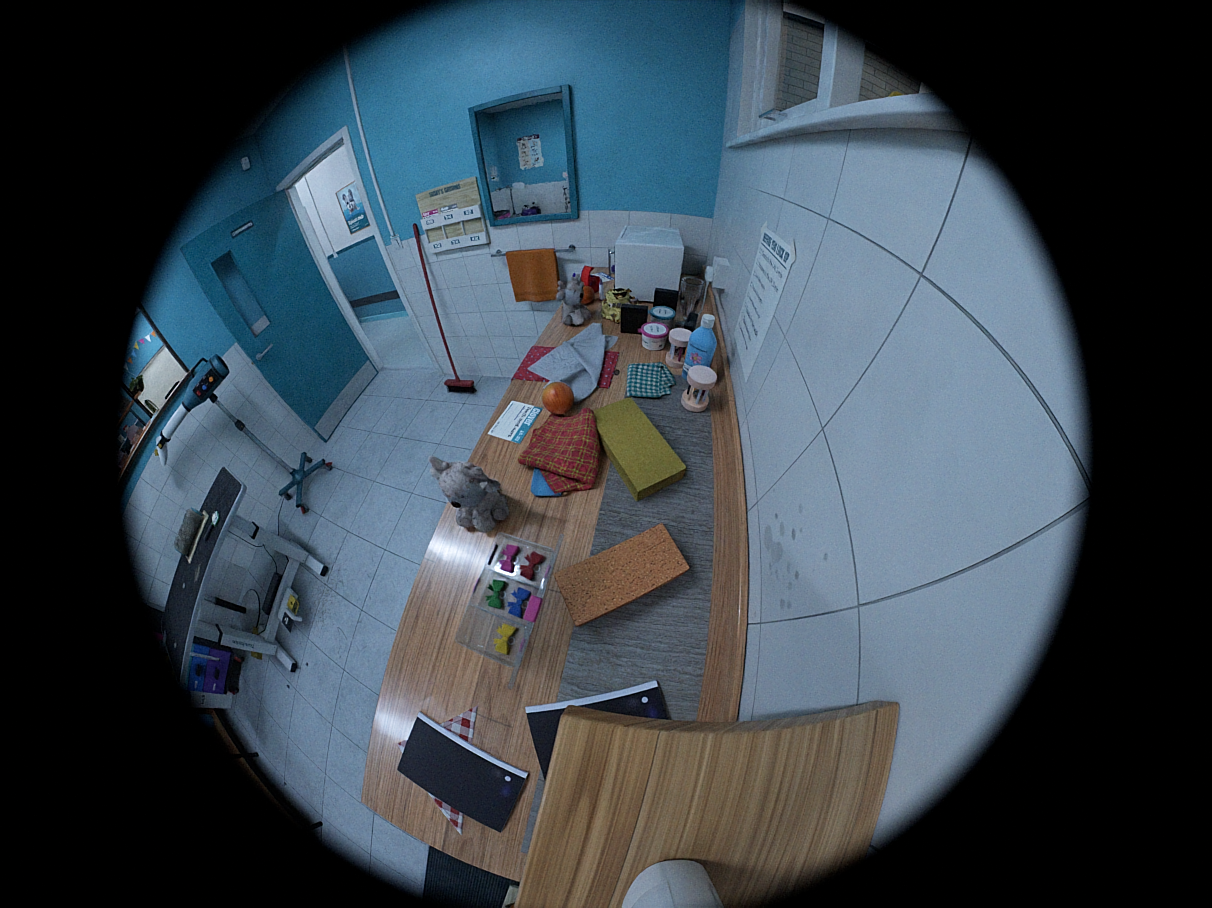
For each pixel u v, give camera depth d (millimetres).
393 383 2260
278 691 681
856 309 210
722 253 850
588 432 595
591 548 506
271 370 1220
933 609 92
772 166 351
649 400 722
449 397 2082
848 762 68
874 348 188
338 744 623
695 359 692
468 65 451
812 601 234
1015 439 54
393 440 1845
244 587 1029
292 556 1100
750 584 399
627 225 1140
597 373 763
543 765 276
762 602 343
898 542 143
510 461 625
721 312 854
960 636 63
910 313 136
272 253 910
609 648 403
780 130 236
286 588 1025
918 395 137
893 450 164
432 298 1533
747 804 68
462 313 1722
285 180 667
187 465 651
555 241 1260
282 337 1252
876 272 168
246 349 965
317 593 1144
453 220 1149
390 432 1895
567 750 98
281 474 1543
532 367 812
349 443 1851
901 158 82
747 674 312
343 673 897
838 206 200
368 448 1810
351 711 775
